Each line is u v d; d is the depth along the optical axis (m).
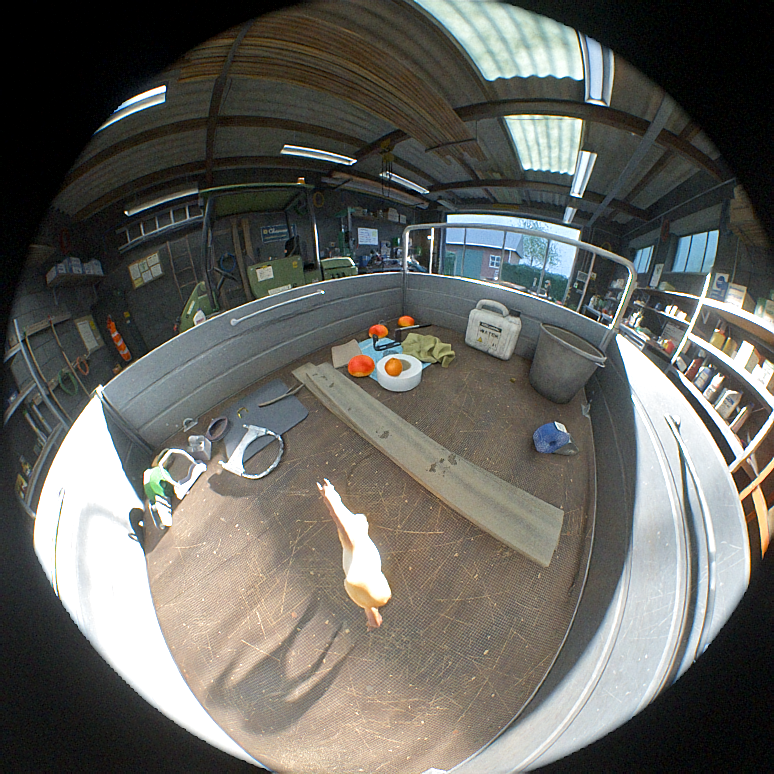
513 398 0.570
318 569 0.209
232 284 2.207
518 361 0.782
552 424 0.358
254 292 1.332
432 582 0.203
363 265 4.002
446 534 0.271
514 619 0.124
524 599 0.148
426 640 0.121
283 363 0.722
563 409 0.520
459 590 0.187
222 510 0.248
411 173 2.470
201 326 0.377
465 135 0.729
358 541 0.178
